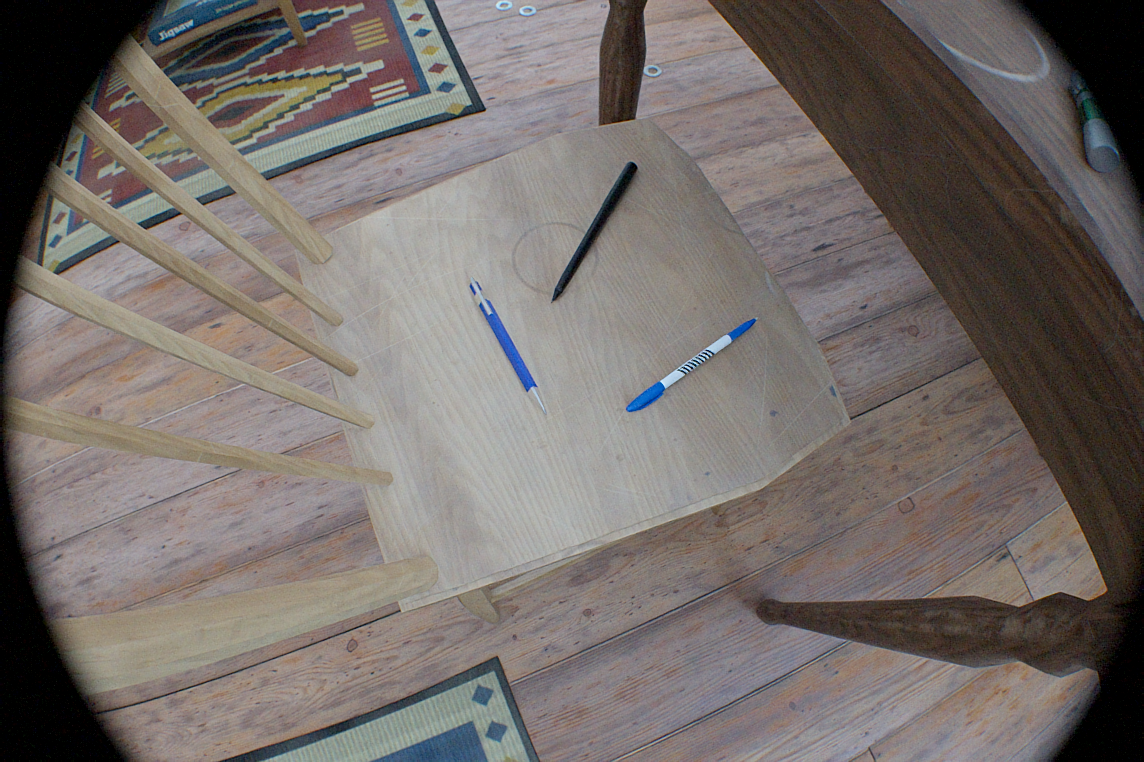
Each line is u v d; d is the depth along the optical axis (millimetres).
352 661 743
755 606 788
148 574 770
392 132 1100
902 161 256
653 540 819
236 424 865
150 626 141
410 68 1177
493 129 1115
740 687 746
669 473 401
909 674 753
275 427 866
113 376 889
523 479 396
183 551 786
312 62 1187
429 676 740
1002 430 900
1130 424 183
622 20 499
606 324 445
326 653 745
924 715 731
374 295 449
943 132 176
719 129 1134
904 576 807
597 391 423
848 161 293
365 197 1042
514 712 722
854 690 745
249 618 182
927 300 993
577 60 1205
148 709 694
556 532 383
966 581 804
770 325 449
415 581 331
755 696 742
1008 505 851
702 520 832
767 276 467
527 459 402
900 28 173
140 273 970
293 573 784
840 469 868
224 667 728
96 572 764
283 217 401
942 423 902
